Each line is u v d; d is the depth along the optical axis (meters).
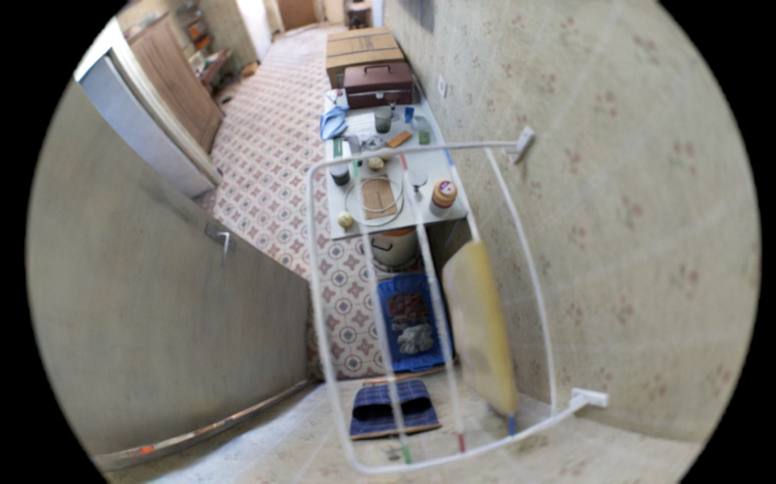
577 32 0.164
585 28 0.143
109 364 0.190
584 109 0.245
